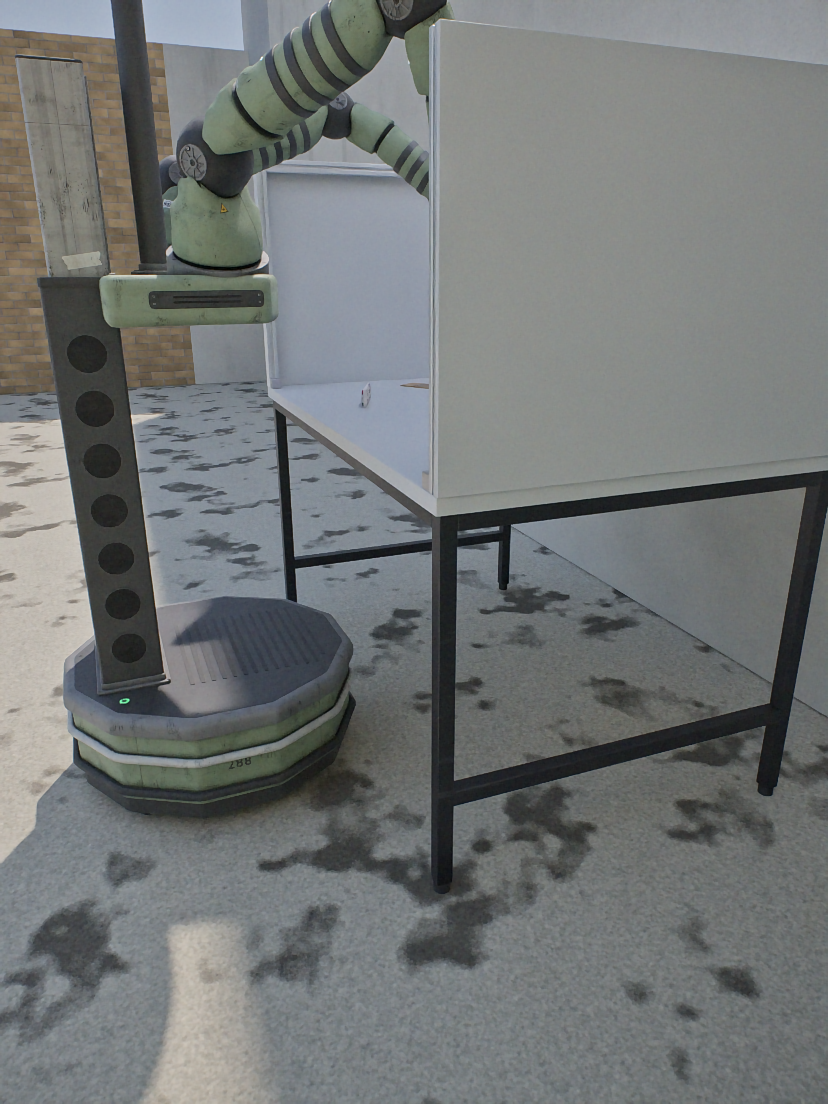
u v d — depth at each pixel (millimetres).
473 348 1074
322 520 3525
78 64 1239
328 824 1578
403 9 981
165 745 1490
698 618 2350
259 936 1311
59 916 1353
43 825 1577
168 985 1221
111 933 1318
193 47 6972
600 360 1153
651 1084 1068
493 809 1620
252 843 1526
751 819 1587
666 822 1580
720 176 1129
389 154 1773
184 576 2878
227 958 1269
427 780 1714
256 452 4874
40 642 2364
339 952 1280
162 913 1359
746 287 1206
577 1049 1117
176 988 1216
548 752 1813
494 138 994
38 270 7074
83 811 1618
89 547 1464
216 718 1477
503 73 972
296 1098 1052
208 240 1247
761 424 1304
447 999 1196
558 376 1135
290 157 1730
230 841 1532
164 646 1757
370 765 1767
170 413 6256
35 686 2111
